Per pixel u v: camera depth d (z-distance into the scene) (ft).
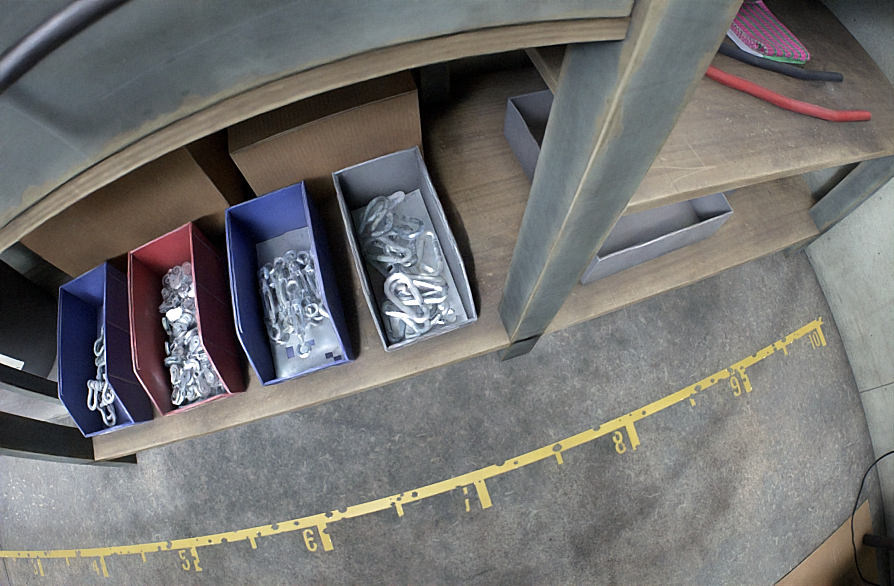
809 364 2.717
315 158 2.179
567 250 1.308
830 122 1.319
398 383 2.684
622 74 0.640
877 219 2.138
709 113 1.266
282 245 2.418
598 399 2.659
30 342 2.083
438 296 2.315
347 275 2.388
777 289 2.910
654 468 2.516
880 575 2.080
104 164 0.469
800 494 2.405
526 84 2.859
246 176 2.076
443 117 2.744
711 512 2.409
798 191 2.659
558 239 1.209
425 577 2.314
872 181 1.901
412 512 2.441
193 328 2.237
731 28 1.404
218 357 1.969
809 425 2.567
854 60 1.547
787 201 2.621
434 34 0.491
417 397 2.659
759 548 2.301
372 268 2.369
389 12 0.438
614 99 0.695
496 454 2.555
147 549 2.257
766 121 1.277
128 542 2.261
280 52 0.437
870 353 2.455
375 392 2.665
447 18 0.471
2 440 1.262
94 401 1.925
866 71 1.528
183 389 2.039
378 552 2.358
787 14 1.604
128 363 2.006
